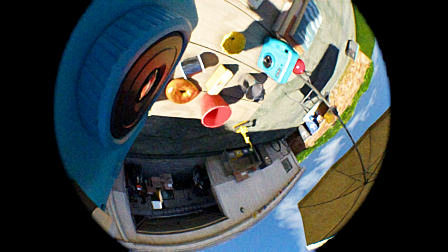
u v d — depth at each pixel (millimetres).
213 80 331
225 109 402
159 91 55
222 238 1130
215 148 2819
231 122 2080
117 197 856
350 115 3069
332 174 1033
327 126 4267
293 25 205
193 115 455
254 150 3630
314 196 897
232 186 2670
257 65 374
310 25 190
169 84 293
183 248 605
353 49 1107
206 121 384
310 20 174
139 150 1742
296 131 6127
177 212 3942
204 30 229
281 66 264
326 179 1059
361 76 1888
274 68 291
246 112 585
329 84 3045
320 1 475
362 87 2075
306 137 4846
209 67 321
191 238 1012
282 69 264
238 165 3367
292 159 5020
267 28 266
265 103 2022
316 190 1005
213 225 1518
